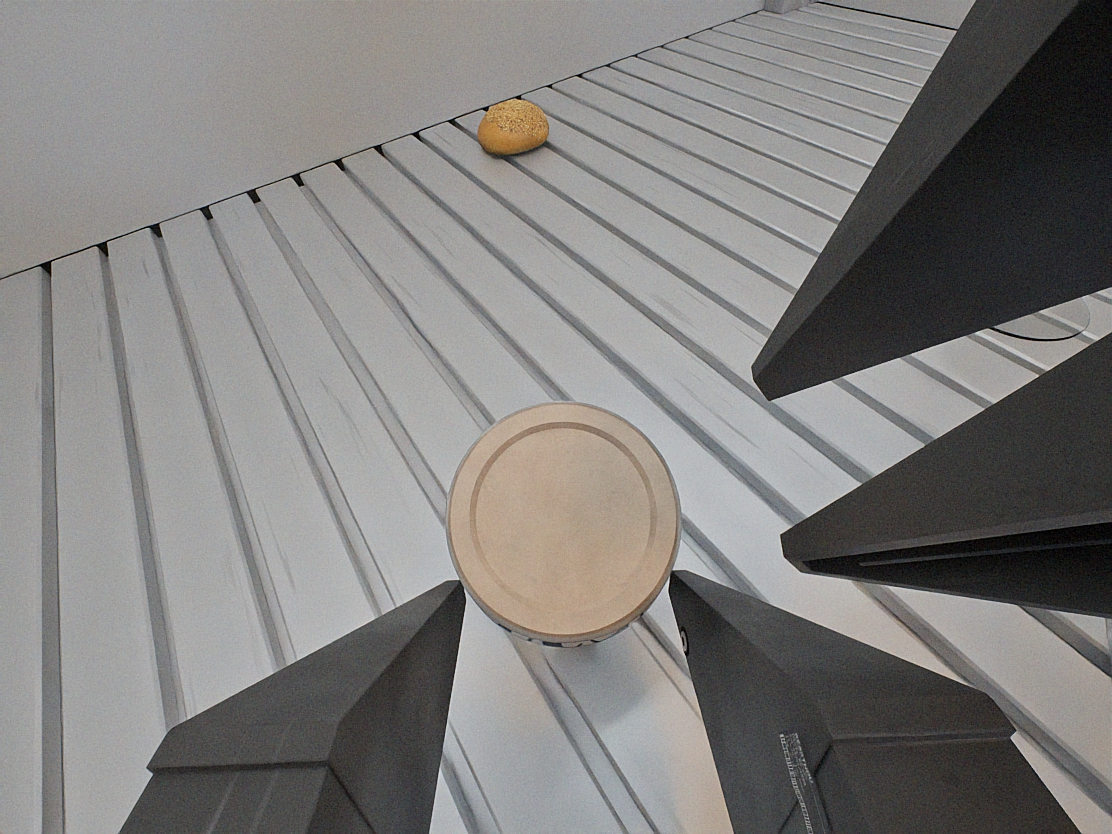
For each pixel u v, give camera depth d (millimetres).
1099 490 50
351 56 471
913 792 61
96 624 233
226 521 262
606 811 176
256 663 216
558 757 187
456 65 529
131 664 220
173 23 390
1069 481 53
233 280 414
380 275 388
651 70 607
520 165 488
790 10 702
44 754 203
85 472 289
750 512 242
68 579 248
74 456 297
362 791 75
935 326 107
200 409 314
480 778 185
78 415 319
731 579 234
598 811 176
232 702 76
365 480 271
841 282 101
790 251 366
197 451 292
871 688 72
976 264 94
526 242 400
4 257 420
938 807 60
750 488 263
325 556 245
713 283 350
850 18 667
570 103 564
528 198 442
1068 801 168
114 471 288
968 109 76
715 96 545
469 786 193
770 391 131
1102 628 199
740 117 516
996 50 73
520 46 555
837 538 86
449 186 467
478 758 189
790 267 354
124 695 213
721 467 258
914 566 91
